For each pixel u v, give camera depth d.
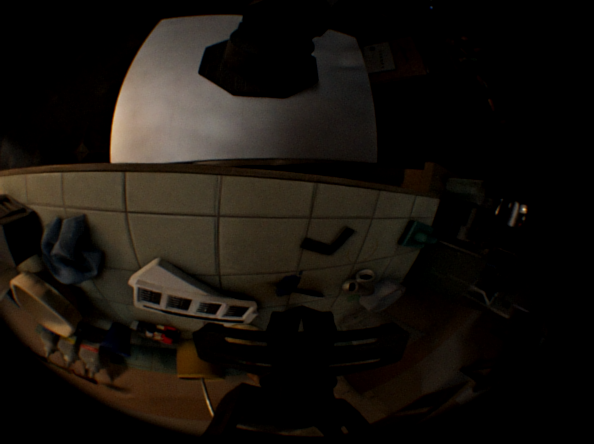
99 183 0.133
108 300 0.163
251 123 0.247
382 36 0.873
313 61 0.224
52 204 0.107
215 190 0.182
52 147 0.476
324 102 0.269
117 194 0.145
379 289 0.315
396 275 0.361
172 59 0.158
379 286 0.323
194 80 0.192
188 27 0.121
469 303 0.300
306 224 0.228
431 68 0.730
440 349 0.212
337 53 0.234
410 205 0.290
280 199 0.207
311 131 0.280
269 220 0.211
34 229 0.089
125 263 0.166
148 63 0.144
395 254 0.323
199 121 0.222
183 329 0.224
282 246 0.227
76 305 0.112
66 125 0.478
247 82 0.212
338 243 0.250
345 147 0.308
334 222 0.241
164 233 0.176
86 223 0.136
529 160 1.348
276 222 0.214
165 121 0.204
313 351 0.071
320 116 0.276
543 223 1.065
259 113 0.245
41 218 0.099
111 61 0.394
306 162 0.573
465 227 0.547
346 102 0.280
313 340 0.077
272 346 0.077
